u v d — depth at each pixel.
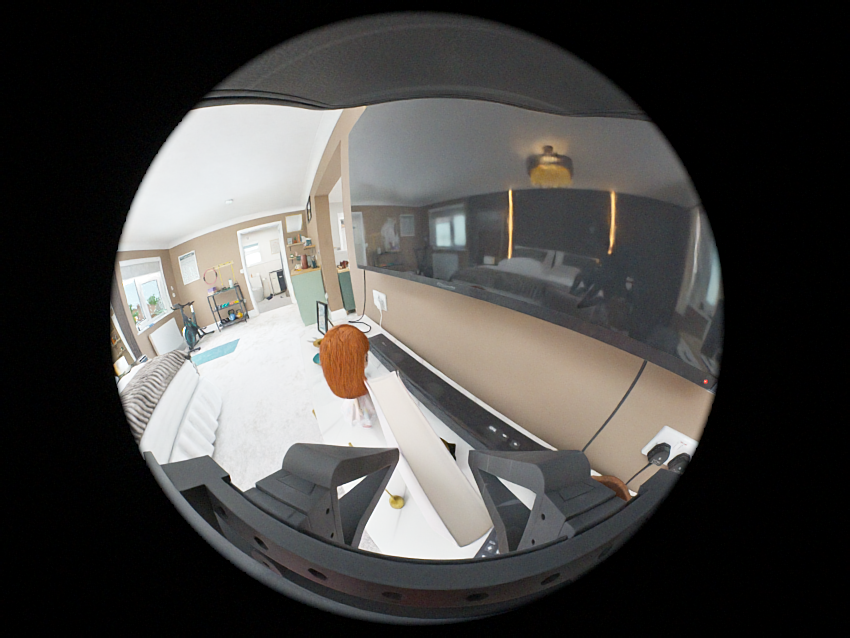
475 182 0.229
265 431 0.967
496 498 0.054
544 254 0.191
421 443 0.094
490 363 0.468
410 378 0.530
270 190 1.938
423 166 0.296
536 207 0.176
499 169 0.191
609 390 0.214
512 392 0.425
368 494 0.059
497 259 0.251
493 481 0.066
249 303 3.259
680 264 0.053
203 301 2.437
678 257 0.053
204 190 0.938
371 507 0.054
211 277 2.463
